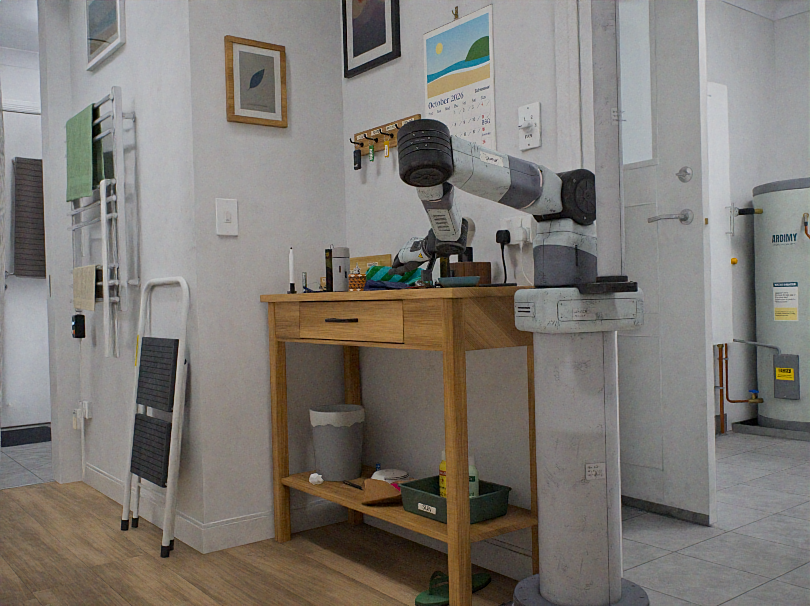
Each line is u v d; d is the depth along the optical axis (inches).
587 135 76.42
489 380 87.47
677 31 102.73
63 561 94.62
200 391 96.32
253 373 100.68
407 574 87.00
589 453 62.44
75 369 137.34
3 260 9.49
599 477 62.60
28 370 201.98
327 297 87.51
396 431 101.52
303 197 105.36
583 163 76.10
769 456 142.07
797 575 83.50
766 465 135.02
